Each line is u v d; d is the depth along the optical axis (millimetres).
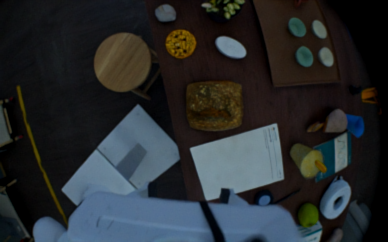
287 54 477
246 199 657
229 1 393
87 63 1325
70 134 1538
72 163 1628
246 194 651
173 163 1452
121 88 897
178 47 524
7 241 1857
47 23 1252
